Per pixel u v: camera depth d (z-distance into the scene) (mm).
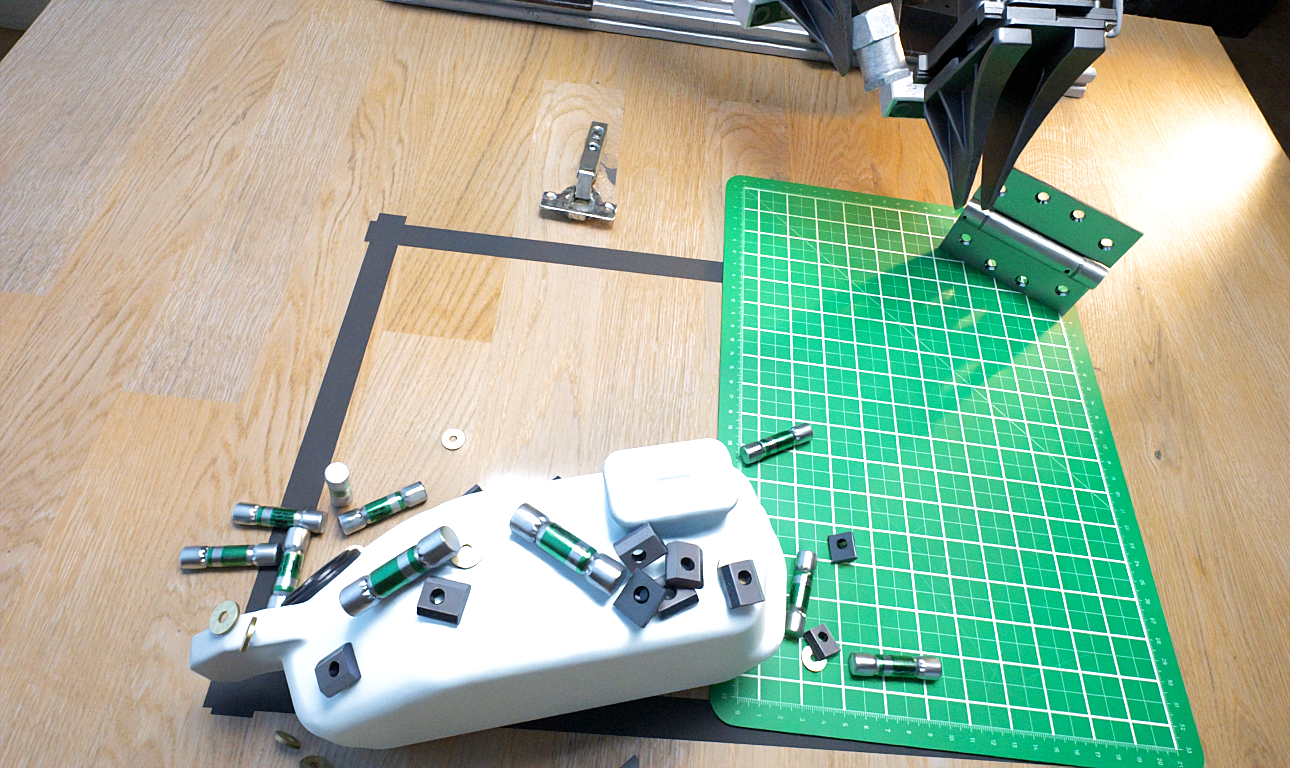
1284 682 489
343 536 472
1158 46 879
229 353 532
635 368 563
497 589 316
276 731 403
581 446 524
